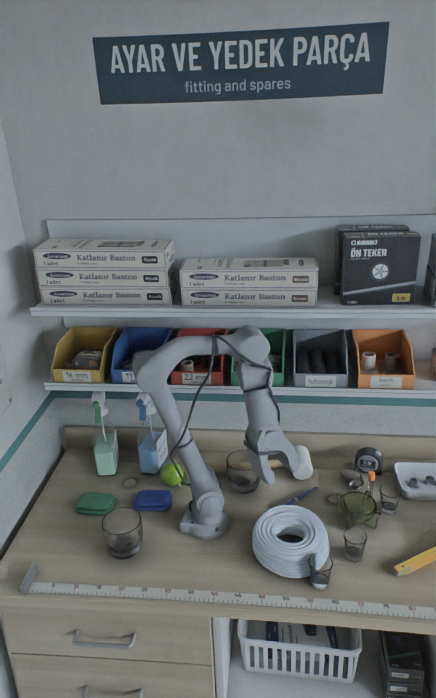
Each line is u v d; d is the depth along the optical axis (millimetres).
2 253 1383
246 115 1315
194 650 1301
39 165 1414
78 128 1367
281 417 1642
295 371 1461
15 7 1278
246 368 1249
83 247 1348
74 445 1742
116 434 1708
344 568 1291
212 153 1357
